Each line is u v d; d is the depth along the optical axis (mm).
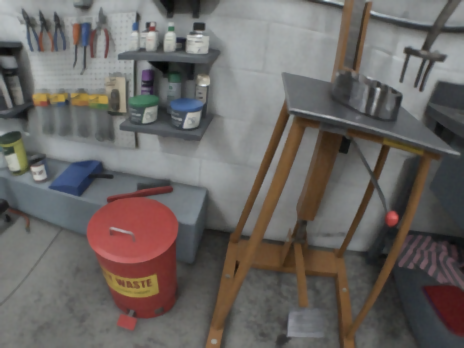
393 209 1135
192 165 1216
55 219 1229
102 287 1025
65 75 1027
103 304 956
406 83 849
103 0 845
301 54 887
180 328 931
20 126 1247
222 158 1174
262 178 984
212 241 1345
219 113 1065
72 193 1105
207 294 1084
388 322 965
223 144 1137
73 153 1287
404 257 1025
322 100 566
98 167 1253
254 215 1316
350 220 1249
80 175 1154
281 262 1211
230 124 1084
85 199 1104
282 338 925
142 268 769
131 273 770
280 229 1341
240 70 960
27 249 1090
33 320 820
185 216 1095
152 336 881
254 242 694
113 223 830
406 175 1063
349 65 748
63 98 1045
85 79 1031
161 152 1206
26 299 881
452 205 733
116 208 897
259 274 1199
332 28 807
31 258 1053
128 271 763
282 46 883
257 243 694
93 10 870
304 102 528
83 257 1137
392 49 793
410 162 1025
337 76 573
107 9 866
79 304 926
